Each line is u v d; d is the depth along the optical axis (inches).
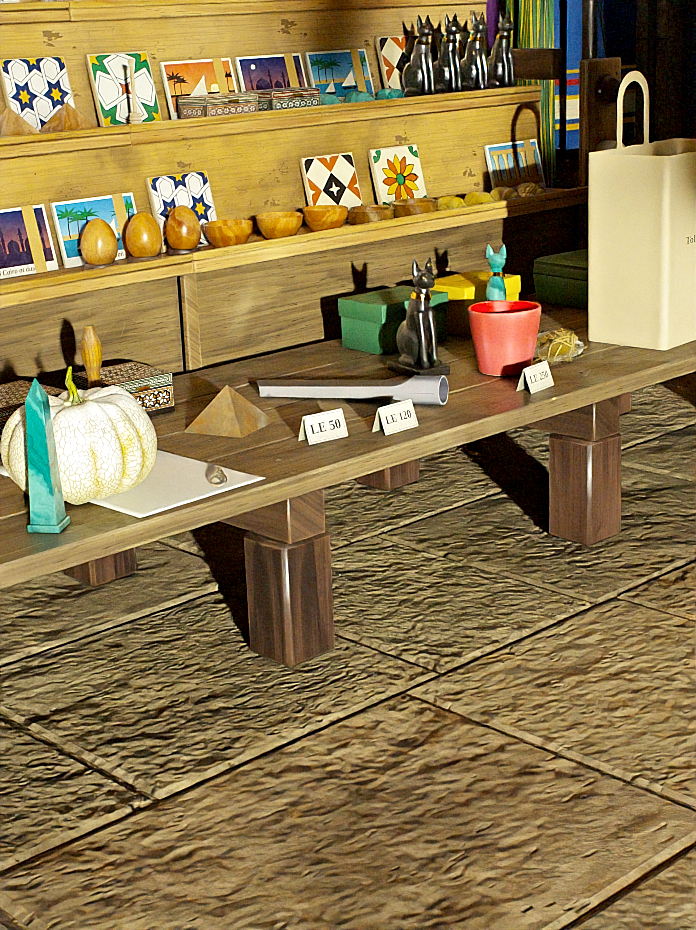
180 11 104.89
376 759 66.85
